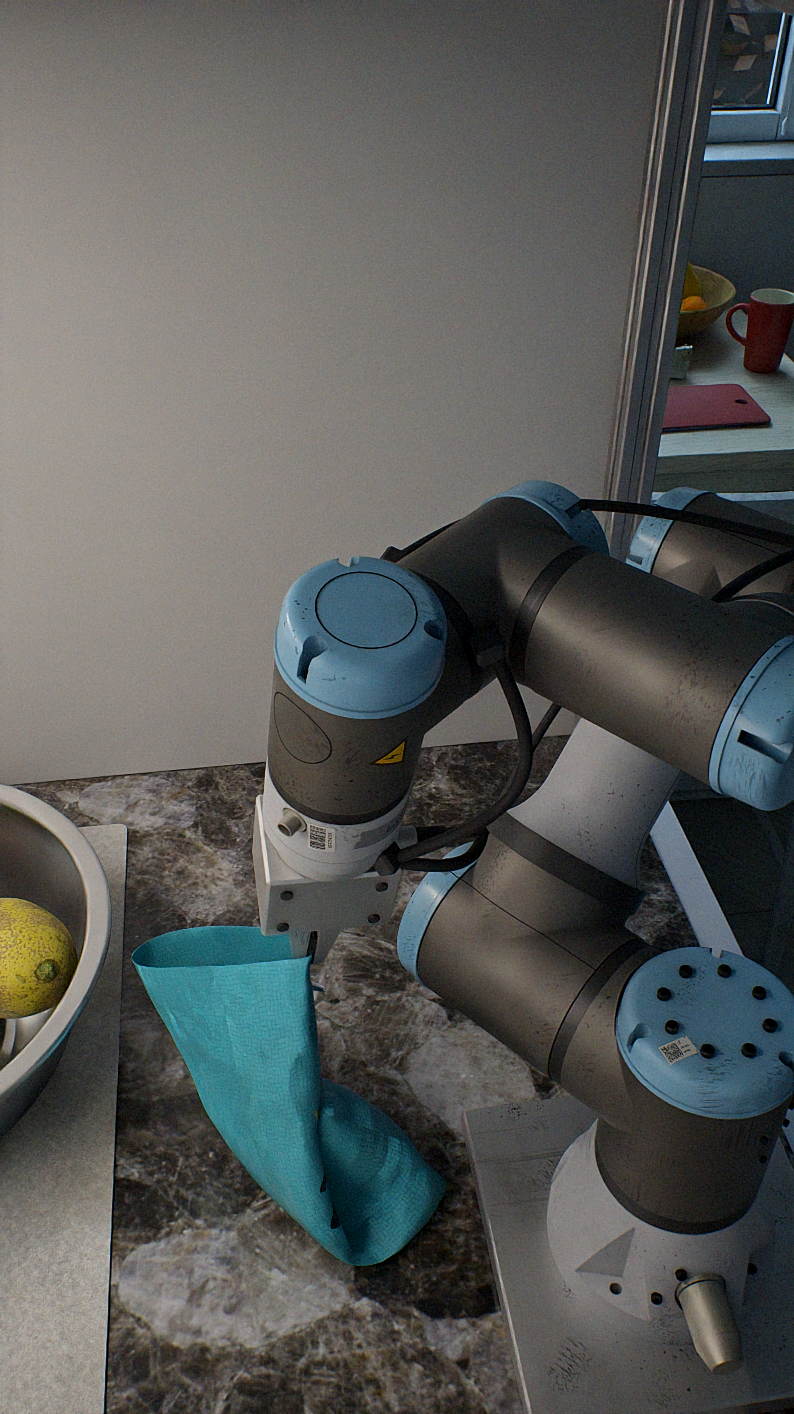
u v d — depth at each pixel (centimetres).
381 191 78.3
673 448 177.0
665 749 44.3
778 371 200.1
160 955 73.1
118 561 92.1
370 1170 69.8
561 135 77.8
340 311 82.8
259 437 87.6
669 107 74.9
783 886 182.4
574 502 50.7
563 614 45.8
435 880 66.6
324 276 81.1
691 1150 57.6
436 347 85.4
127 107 73.2
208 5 70.5
